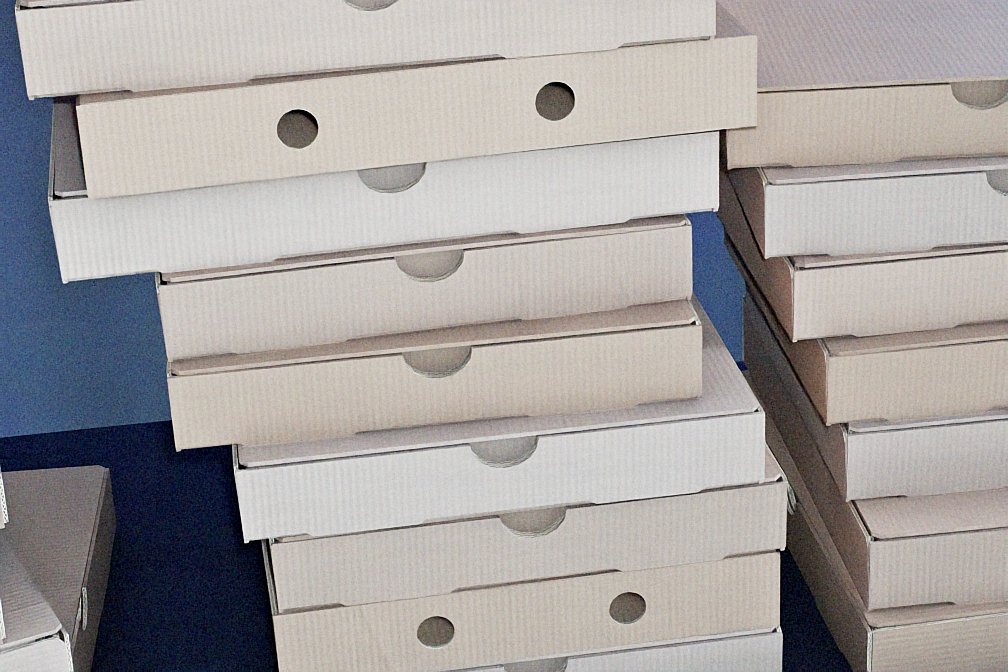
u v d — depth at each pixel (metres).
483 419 1.090
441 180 1.055
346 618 1.105
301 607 1.102
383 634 1.112
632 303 1.095
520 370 1.077
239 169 1.022
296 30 1.007
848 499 1.167
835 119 1.120
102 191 1.014
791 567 1.289
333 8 1.006
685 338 1.082
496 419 1.089
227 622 1.262
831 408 1.147
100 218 1.032
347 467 1.065
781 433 1.338
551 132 1.046
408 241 1.069
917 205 1.125
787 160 1.129
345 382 1.067
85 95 1.007
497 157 1.055
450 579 1.105
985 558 1.145
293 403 1.067
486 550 1.102
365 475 1.068
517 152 1.056
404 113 1.027
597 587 1.121
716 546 1.123
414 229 1.063
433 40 1.019
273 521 1.071
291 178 1.041
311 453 1.064
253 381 1.060
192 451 1.461
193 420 1.064
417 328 1.082
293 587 1.092
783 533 1.126
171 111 1.005
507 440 1.083
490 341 1.070
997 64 1.131
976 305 1.148
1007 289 1.147
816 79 1.121
